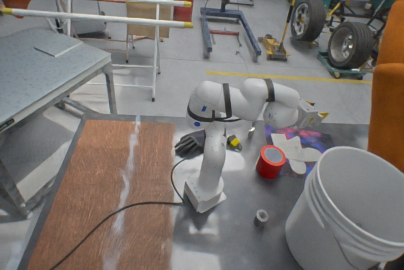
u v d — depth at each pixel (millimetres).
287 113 709
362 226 905
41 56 1660
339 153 845
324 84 3216
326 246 734
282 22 4754
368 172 851
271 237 934
